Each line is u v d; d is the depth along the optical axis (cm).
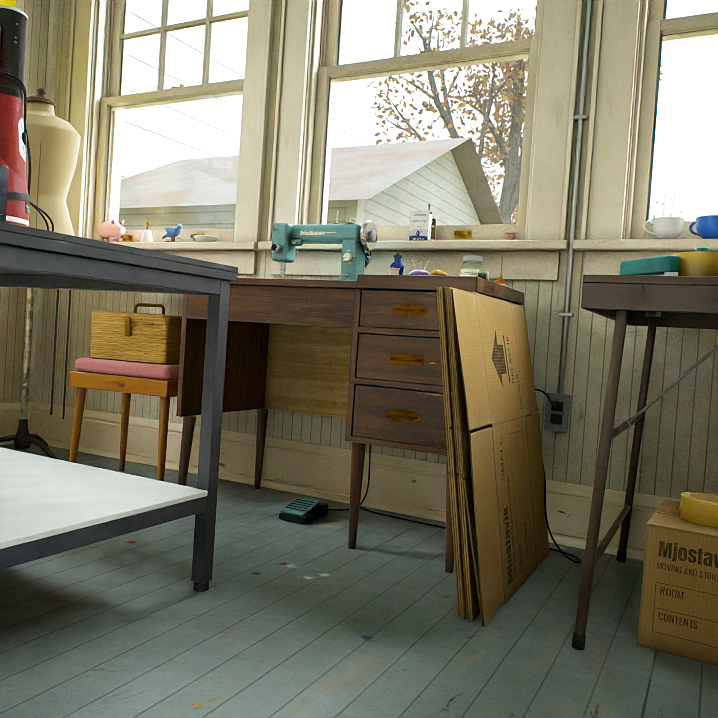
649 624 140.3
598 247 203.9
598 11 207.8
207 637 132.1
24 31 173.9
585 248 205.8
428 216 230.3
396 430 184.8
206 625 137.4
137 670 117.8
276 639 133.2
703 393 196.6
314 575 169.9
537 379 218.3
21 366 320.4
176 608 144.6
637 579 183.1
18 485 146.6
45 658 119.8
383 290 187.0
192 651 126.0
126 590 152.5
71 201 313.8
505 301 188.8
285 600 152.8
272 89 265.7
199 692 112.0
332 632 138.0
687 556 136.8
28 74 313.1
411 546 199.1
